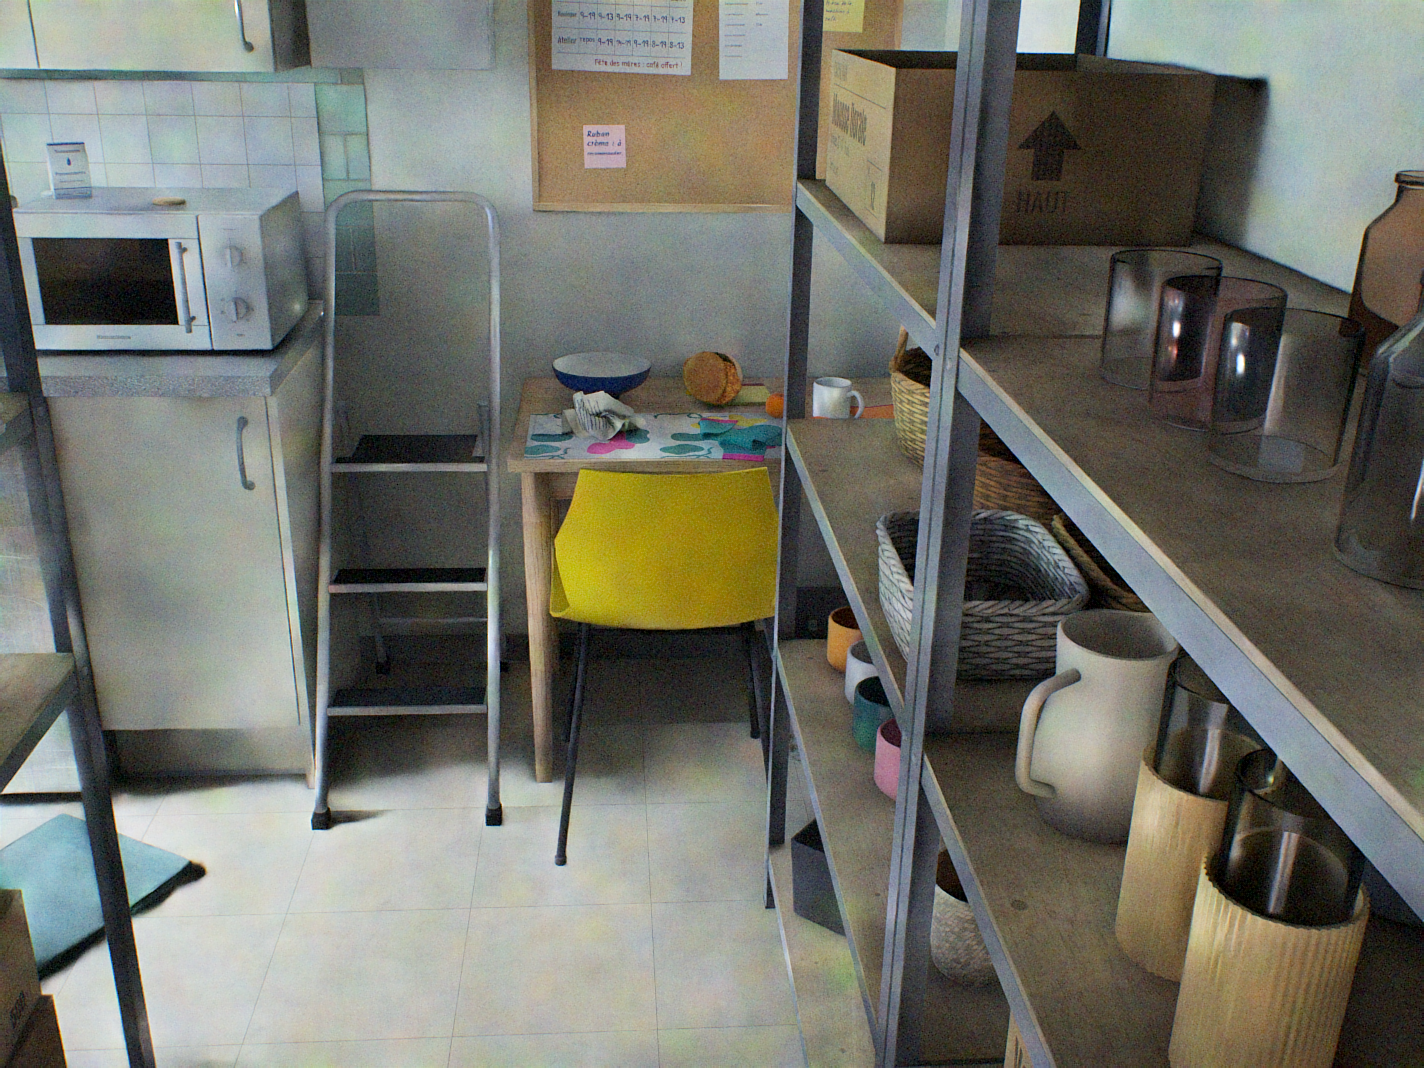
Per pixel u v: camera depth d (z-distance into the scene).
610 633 2.631
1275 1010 0.813
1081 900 1.054
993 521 1.580
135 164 2.931
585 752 3.040
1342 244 1.373
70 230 2.512
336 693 2.815
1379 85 1.305
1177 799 0.925
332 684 3.055
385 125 2.947
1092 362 1.076
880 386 3.149
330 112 2.926
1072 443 0.881
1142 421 0.930
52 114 2.881
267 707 2.800
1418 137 1.243
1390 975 0.980
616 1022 2.251
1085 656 1.073
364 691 2.826
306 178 2.967
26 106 2.872
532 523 2.686
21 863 2.587
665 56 2.921
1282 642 0.615
